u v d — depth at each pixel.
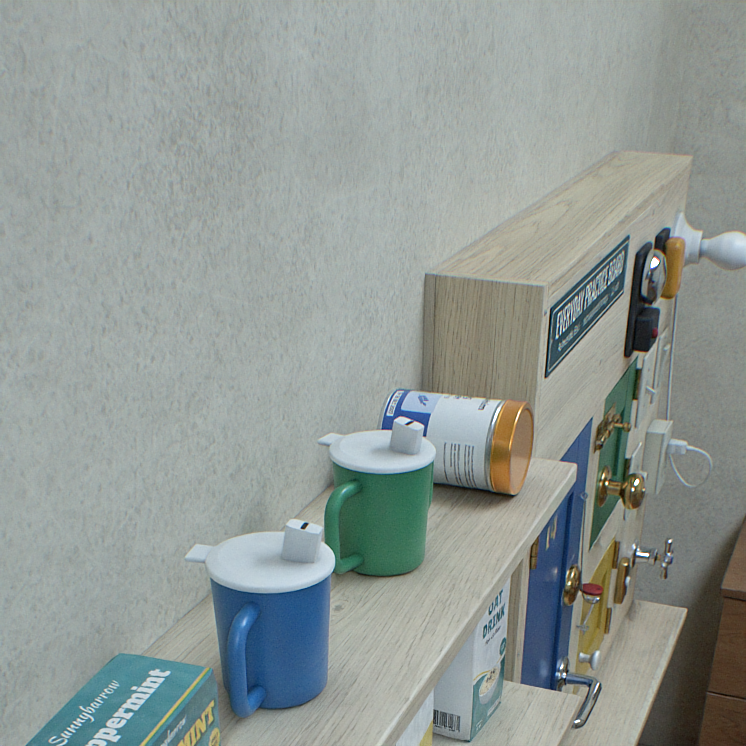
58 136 0.689
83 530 0.793
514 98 1.462
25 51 0.650
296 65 0.935
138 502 0.850
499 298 1.279
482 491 1.158
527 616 1.509
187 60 0.794
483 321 1.298
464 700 1.250
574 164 1.796
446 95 1.247
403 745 1.113
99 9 0.700
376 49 1.065
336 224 1.062
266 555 0.803
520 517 1.109
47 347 0.719
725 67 2.444
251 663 0.810
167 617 0.922
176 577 0.923
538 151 1.604
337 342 1.116
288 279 0.996
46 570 0.764
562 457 1.518
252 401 0.981
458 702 1.254
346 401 1.165
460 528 1.087
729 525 2.916
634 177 1.806
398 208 1.188
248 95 0.876
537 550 1.449
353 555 0.987
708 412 2.799
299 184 0.980
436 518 1.104
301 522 0.793
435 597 0.975
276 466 1.048
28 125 0.664
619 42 1.904
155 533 0.880
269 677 0.814
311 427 1.100
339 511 0.939
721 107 2.482
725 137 2.506
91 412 0.774
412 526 0.984
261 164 0.915
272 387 1.009
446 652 0.906
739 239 1.921
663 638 2.283
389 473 0.946
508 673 1.509
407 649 0.904
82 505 0.786
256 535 0.831
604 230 1.488
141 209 0.780
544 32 1.521
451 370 1.338
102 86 0.717
